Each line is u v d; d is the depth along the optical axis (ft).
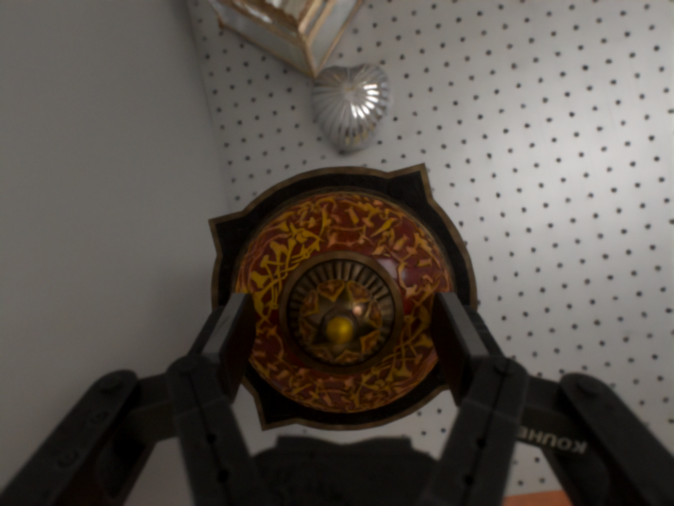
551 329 1.418
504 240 1.417
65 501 0.234
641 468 0.233
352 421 0.570
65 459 0.247
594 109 1.392
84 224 0.733
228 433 0.244
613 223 1.366
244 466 0.223
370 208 0.488
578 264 1.382
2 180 0.585
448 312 0.398
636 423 0.262
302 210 0.497
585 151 1.379
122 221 0.849
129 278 0.830
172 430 0.327
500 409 0.275
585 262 1.379
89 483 0.255
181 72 1.369
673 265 1.340
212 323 0.416
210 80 1.580
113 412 0.283
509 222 1.415
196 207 1.245
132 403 0.305
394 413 0.564
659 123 1.346
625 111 1.361
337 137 1.398
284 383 0.495
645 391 1.352
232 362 0.376
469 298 0.552
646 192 1.351
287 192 0.562
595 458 0.305
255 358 0.504
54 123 0.715
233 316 0.402
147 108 1.070
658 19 1.347
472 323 0.402
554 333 1.393
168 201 1.071
